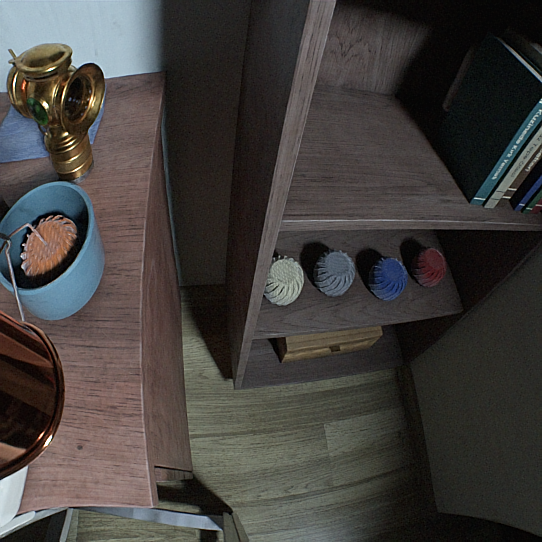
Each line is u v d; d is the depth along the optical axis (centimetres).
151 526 76.1
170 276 74.7
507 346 64.4
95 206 35.6
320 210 41.2
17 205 26.2
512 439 59.7
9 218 25.7
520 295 60.9
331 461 94.5
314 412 101.6
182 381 86.6
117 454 24.2
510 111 35.7
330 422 100.7
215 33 47.6
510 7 43.2
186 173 72.1
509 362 63.3
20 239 28.0
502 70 35.8
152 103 45.4
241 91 54.2
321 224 41.1
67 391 25.8
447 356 87.6
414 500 89.5
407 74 54.2
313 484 90.3
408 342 102.8
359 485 91.3
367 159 47.2
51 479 21.7
